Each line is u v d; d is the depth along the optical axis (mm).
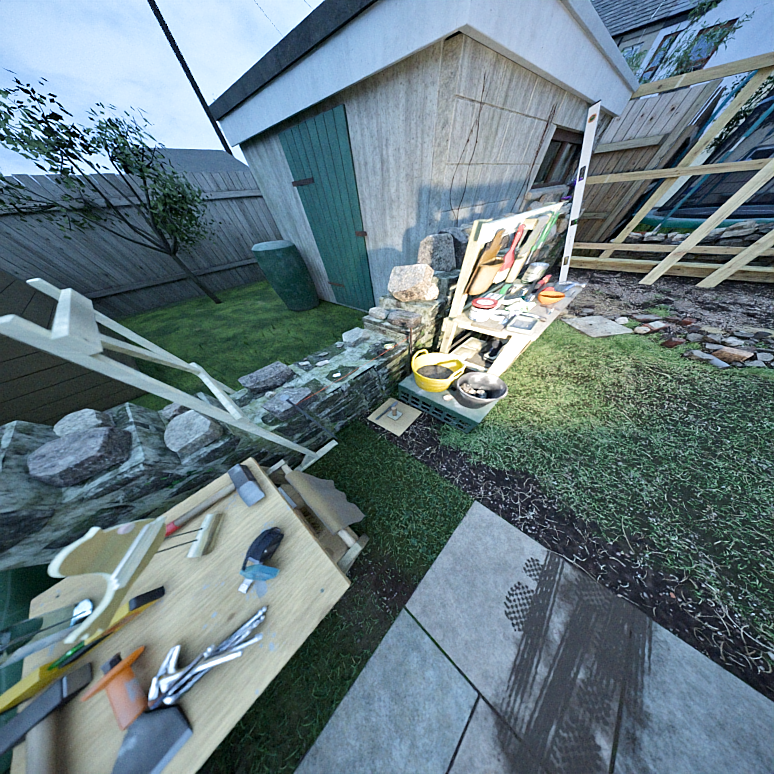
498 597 699
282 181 1765
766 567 702
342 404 1054
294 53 1021
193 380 1762
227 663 365
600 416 1191
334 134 1230
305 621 395
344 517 606
